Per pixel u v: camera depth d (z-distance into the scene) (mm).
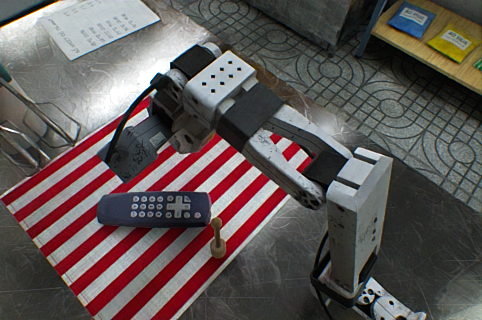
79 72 586
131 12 676
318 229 454
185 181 481
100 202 435
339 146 244
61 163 487
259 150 233
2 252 419
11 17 740
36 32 636
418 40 1701
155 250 427
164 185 476
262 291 409
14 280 402
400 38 1702
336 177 225
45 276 406
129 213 429
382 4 1596
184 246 432
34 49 612
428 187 496
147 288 403
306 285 415
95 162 491
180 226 433
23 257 417
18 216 442
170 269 416
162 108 276
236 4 2114
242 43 1922
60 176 476
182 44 636
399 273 427
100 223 432
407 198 485
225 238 440
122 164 271
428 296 414
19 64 590
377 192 222
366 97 1746
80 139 513
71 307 389
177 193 447
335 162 234
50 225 438
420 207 478
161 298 397
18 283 400
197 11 2059
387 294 398
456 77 1571
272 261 429
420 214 472
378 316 331
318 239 447
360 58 1902
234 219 454
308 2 1725
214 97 234
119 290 400
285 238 446
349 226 217
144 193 445
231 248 433
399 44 1677
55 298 394
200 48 258
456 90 1804
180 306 394
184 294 401
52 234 432
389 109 1709
